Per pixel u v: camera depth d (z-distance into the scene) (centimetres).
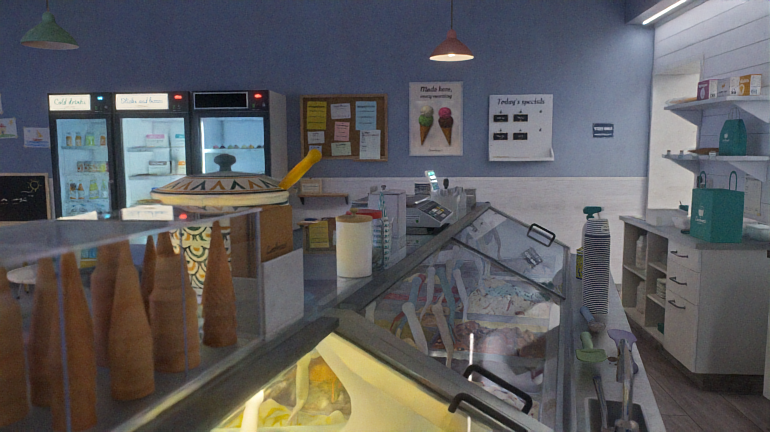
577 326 179.0
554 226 598.9
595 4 572.7
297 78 605.8
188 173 553.5
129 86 622.2
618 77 578.2
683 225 399.6
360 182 611.3
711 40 454.9
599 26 574.6
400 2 588.6
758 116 375.8
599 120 584.2
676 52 519.7
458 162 600.9
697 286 349.5
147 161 607.8
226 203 104.0
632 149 584.5
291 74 605.9
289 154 615.2
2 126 639.4
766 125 380.0
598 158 588.3
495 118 590.1
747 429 307.4
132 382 66.3
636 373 141.8
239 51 608.0
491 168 598.6
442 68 592.0
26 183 640.2
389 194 195.1
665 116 573.5
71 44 359.1
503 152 594.2
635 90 578.2
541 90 586.0
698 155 411.8
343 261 132.1
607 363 148.5
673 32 526.2
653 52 572.9
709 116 457.8
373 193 189.6
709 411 328.4
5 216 646.6
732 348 351.5
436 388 98.2
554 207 596.8
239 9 603.3
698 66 512.8
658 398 345.7
